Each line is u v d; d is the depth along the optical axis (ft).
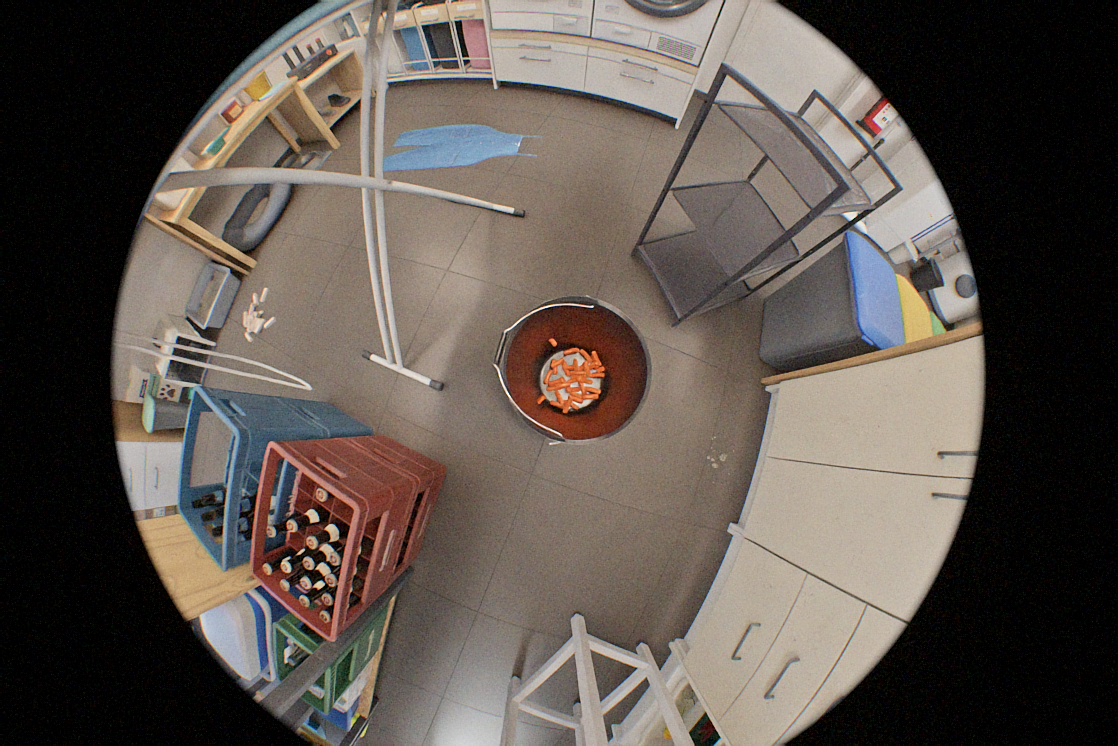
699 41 2.118
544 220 3.354
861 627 0.705
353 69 3.330
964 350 0.599
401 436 2.875
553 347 2.930
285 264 3.319
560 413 2.801
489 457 2.850
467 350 3.046
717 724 1.092
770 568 1.773
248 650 0.940
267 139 3.089
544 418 2.430
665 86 3.102
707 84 3.678
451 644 2.417
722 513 2.716
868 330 1.433
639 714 2.018
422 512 2.376
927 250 3.049
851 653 0.644
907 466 0.924
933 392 0.835
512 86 4.060
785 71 2.582
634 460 2.841
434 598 2.538
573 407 2.856
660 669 2.328
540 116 3.816
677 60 2.568
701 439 2.874
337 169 3.688
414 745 1.922
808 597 1.249
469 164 3.559
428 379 2.907
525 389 2.540
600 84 3.485
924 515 0.670
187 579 0.683
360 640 1.524
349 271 3.253
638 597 2.552
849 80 1.793
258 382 2.972
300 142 3.893
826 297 1.958
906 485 0.885
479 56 3.450
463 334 3.078
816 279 2.137
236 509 1.147
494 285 3.183
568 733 2.098
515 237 3.305
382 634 2.028
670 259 2.989
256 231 3.173
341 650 1.187
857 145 2.799
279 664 1.017
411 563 2.614
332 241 3.361
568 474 2.818
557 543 2.685
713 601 2.371
